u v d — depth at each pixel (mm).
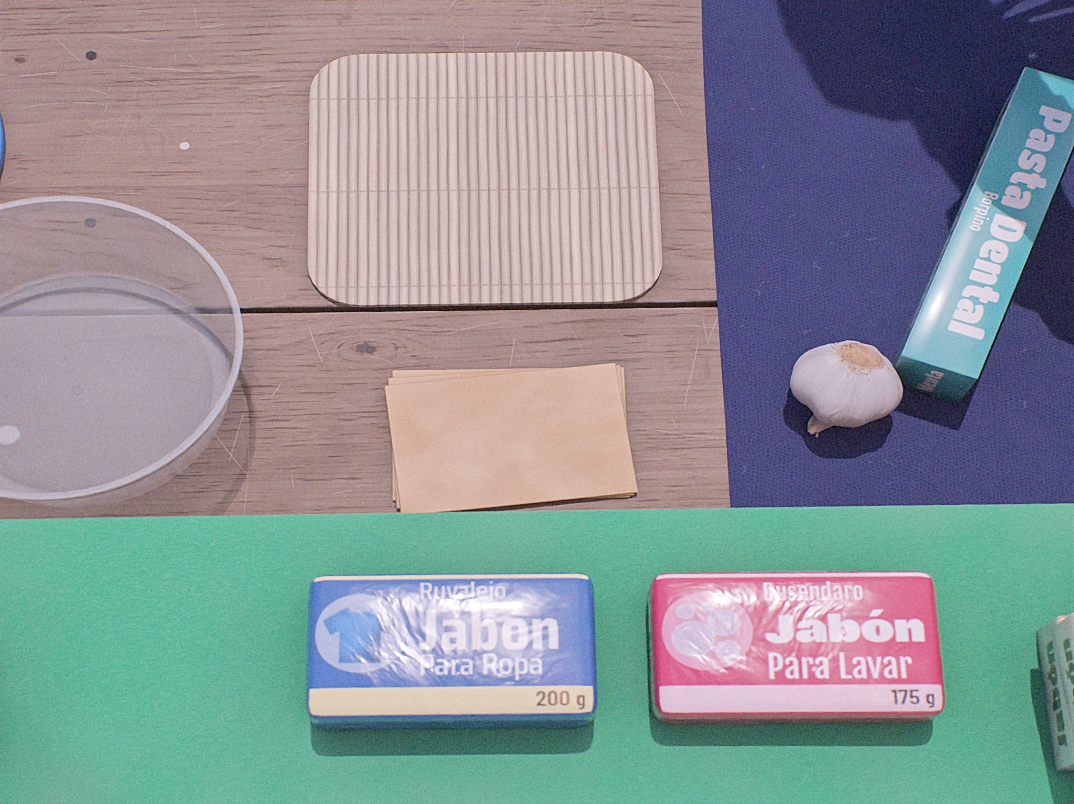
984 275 979
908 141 1054
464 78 1063
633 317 1019
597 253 1028
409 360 1011
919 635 738
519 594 739
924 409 1001
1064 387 1006
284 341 1014
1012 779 750
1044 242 1034
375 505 984
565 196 1039
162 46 1073
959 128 1057
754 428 998
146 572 776
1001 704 760
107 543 780
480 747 753
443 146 1049
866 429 998
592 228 1033
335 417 1000
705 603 743
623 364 1010
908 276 1027
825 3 1083
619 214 1035
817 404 965
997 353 1012
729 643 738
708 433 998
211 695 759
